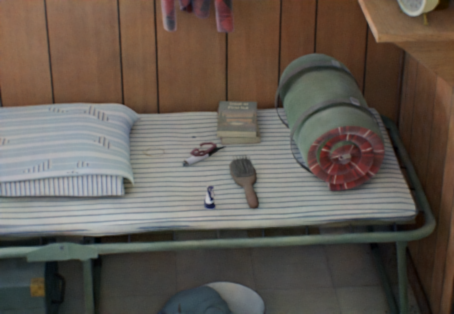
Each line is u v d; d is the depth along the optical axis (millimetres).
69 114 2974
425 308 3100
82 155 2814
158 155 3018
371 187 2877
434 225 2824
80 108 3005
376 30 2532
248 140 3068
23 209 2790
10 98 3270
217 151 3037
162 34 3204
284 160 2999
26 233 2744
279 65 3280
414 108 3180
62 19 3159
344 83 2938
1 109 3026
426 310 3089
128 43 3211
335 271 3338
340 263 3373
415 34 2520
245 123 3090
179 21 3188
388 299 3196
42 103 3286
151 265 3364
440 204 2926
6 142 2849
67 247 2715
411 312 3169
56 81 3254
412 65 3185
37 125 2920
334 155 2787
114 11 3159
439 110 2901
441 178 2906
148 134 3121
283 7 3190
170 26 3047
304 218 2777
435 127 2949
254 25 3211
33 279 2808
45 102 3285
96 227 2746
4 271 2839
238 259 3391
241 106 3177
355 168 2815
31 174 2790
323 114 2792
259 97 3328
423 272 3143
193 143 3081
